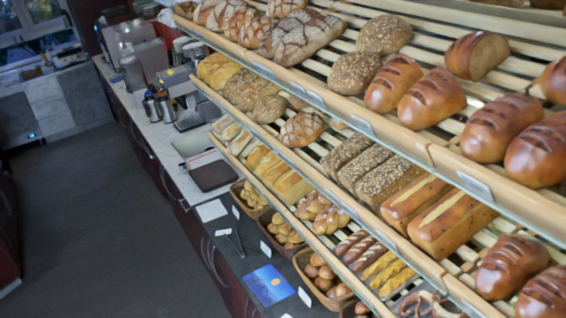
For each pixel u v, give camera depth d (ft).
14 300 15.921
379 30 5.666
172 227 17.557
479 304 4.259
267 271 9.607
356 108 4.947
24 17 26.239
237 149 10.174
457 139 4.276
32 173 23.735
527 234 4.693
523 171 3.429
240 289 10.163
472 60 4.546
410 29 5.693
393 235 5.214
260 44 6.959
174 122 16.406
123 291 15.210
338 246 7.198
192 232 14.579
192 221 13.661
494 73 4.619
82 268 16.613
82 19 25.714
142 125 17.044
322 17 6.575
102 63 24.836
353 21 6.728
